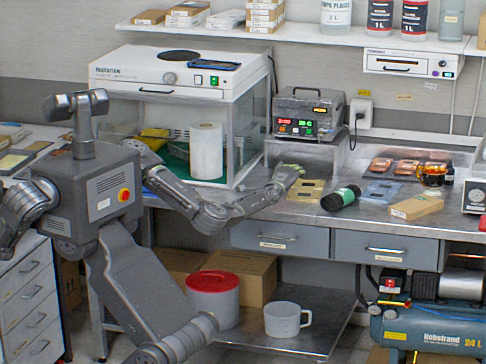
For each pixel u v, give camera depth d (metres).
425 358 4.139
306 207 3.574
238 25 3.839
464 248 4.166
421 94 3.953
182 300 3.057
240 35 3.726
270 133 3.950
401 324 3.802
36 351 3.659
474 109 3.927
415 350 3.864
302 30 3.793
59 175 2.797
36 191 2.760
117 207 2.963
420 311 3.809
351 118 3.983
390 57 3.658
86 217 2.851
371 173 3.894
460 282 3.763
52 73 4.204
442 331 3.778
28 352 3.597
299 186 3.740
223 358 4.071
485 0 3.771
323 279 4.338
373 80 3.966
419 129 4.008
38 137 4.155
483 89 3.901
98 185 2.866
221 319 3.879
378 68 3.681
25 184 2.753
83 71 4.174
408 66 3.659
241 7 3.949
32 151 3.928
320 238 3.540
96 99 2.855
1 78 4.259
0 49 4.207
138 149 3.109
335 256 3.556
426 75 3.664
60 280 3.815
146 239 4.318
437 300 3.809
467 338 3.766
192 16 3.758
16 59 4.211
